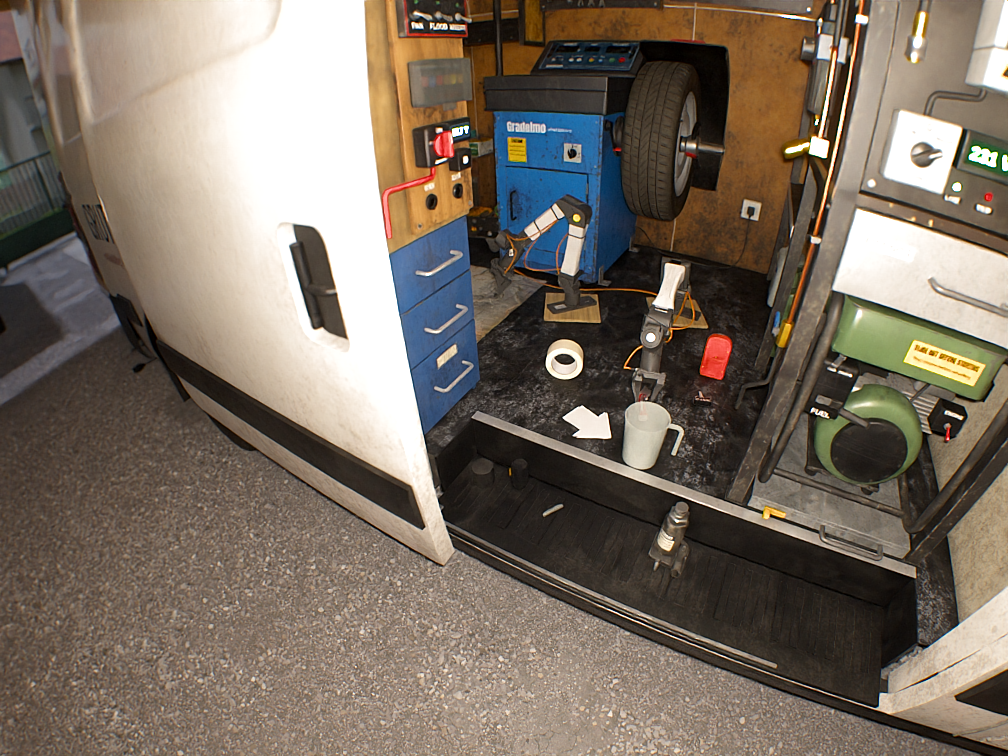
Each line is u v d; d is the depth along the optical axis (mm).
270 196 612
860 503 922
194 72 567
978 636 540
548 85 1491
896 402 761
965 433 933
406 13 637
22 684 1011
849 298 718
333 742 1060
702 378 1423
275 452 1286
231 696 1133
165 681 1134
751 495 1047
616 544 1135
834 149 554
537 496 1274
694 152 1537
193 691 1125
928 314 581
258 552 1568
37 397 2425
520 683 1210
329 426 923
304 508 1733
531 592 1453
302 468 1218
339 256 601
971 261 499
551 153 1676
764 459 1041
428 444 1239
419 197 874
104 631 1243
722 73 1529
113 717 1004
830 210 600
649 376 1222
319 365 801
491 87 1599
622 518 1200
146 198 869
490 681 1220
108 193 1000
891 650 771
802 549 949
